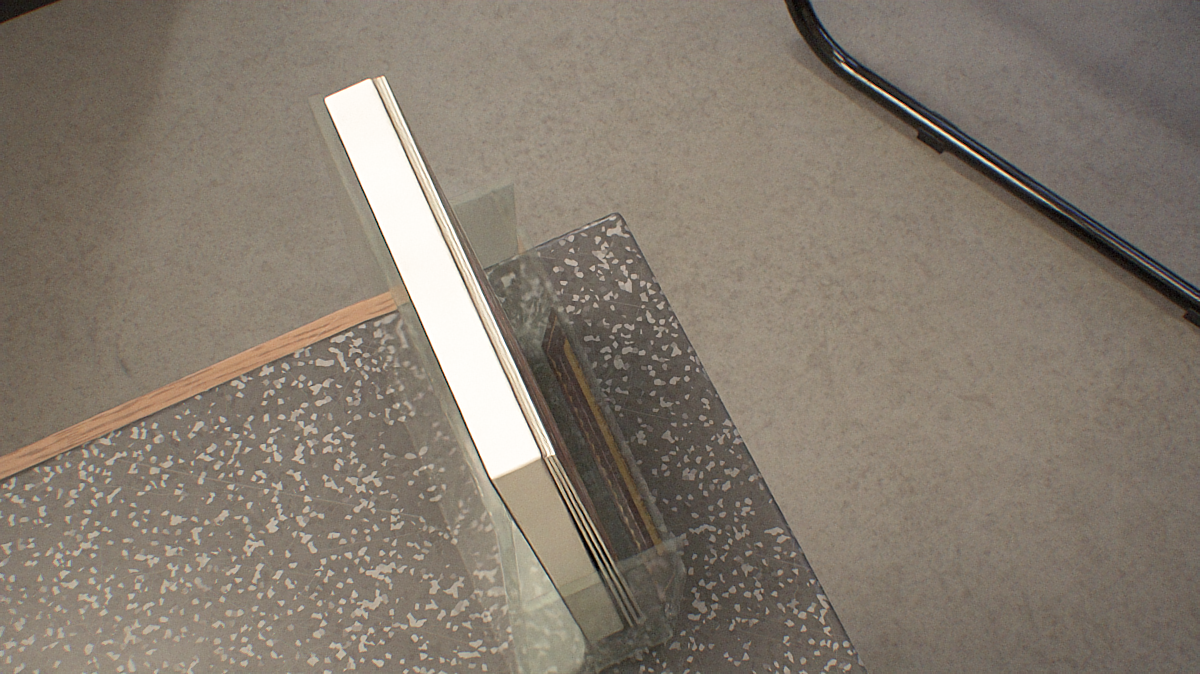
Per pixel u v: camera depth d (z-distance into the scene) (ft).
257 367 2.166
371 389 2.033
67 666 1.917
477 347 1.307
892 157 5.526
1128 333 5.331
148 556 1.961
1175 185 5.507
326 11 5.678
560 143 5.526
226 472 1.996
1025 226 5.450
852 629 5.003
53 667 1.917
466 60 5.624
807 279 5.377
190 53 5.617
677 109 5.574
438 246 1.334
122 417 2.141
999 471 5.173
